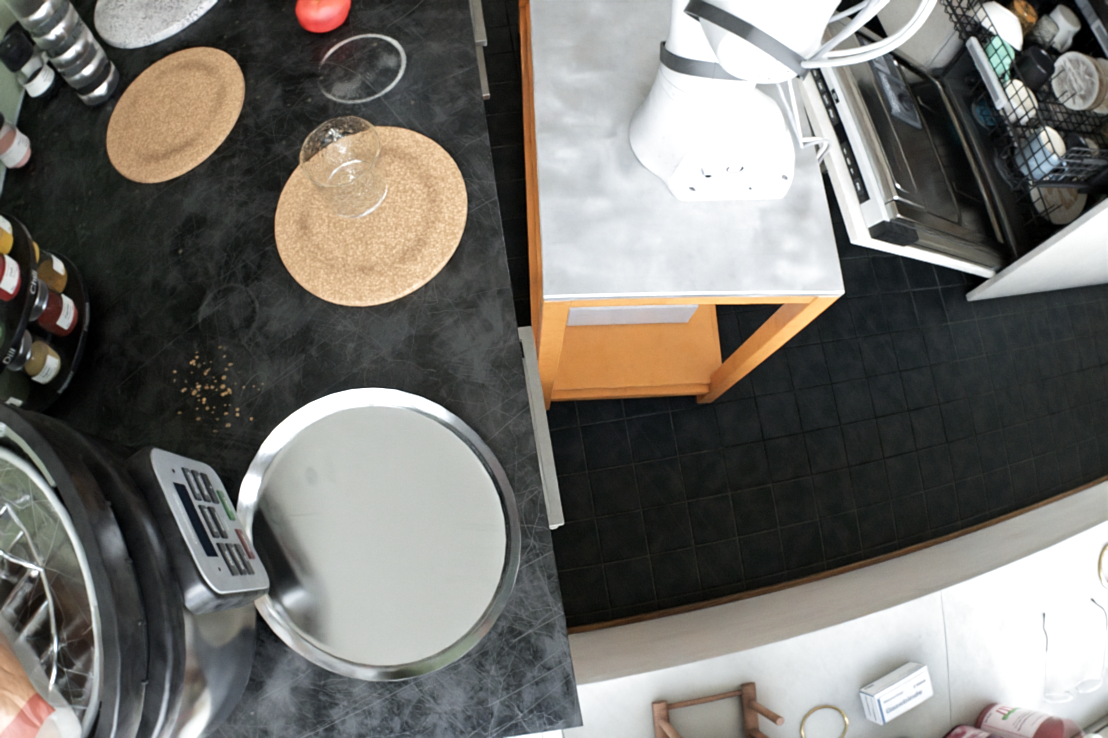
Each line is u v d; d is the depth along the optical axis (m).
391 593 0.620
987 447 1.611
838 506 1.562
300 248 0.679
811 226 0.902
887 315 1.673
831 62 0.511
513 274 1.646
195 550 0.442
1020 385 1.655
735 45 0.555
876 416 1.614
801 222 0.903
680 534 1.534
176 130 0.706
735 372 1.302
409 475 0.644
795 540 1.541
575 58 0.943
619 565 1.514
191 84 0.721
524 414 0.664
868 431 1.604
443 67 0.744
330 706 0.594
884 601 0.898
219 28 0.753
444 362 0.671
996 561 0.915
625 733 0.795
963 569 1.057
